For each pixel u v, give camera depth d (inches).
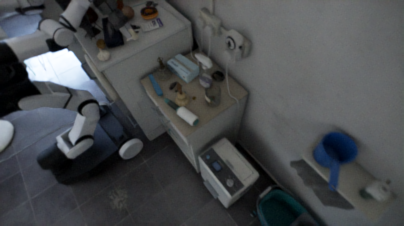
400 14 18.46
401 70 20.76
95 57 42.91
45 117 82.18
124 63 44.09
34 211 64.74
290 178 54.07
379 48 21.24
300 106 35.67
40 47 33.58
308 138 38.78
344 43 23.80
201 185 66.64
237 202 63.67
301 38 28.02
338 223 47.13
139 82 50.61
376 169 30.07
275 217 60.05
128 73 46.65
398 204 30.38
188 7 47.58
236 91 46.25
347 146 30.74
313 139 37.77
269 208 61.30
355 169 31.70
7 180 70.04
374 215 28.50
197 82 47.99
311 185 41.24
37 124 80.69
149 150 73.39
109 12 38.05
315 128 35.70
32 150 75.23
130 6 51.47
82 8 36.17
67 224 62.51
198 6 44.00
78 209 64.51
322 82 29.24
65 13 35.51
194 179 67.68
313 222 51.43
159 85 48.00
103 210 64.07
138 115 59.65
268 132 49.89
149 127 67.70
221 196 54.80
